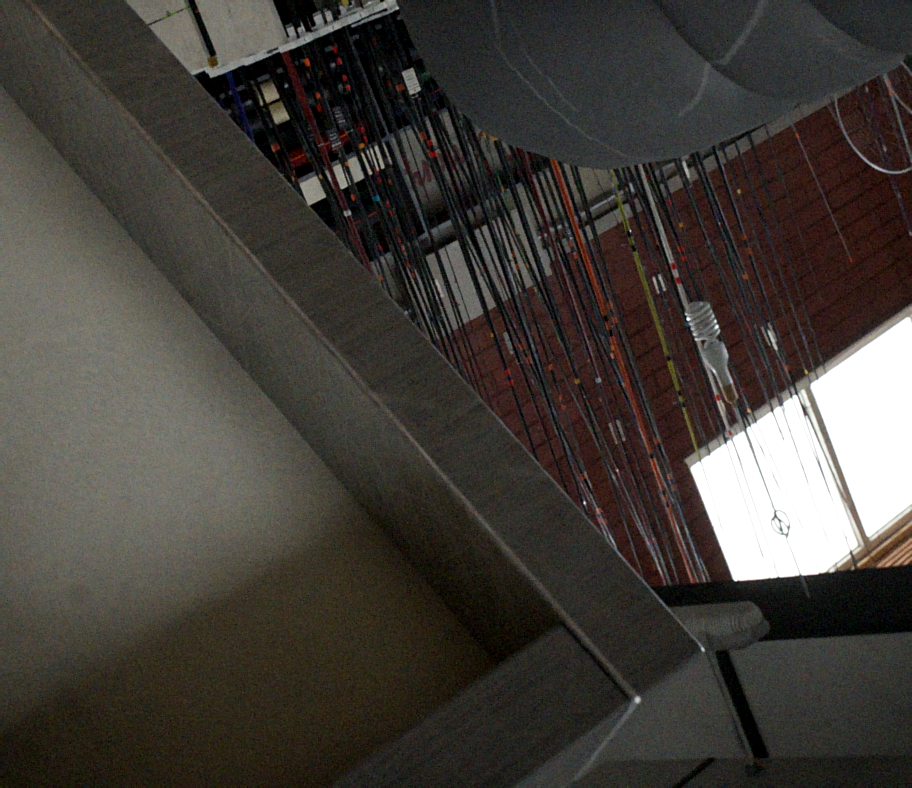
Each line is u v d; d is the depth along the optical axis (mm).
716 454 12253
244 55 7240
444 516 328
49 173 358
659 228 8230
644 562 11718
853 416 12949
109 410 336
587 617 319
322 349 333
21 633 310
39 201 354
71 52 350
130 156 349
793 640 6021
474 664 330
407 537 335
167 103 350
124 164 350
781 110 89
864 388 13043
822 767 6030
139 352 343
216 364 346
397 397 331
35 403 332
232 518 331
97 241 353
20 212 352
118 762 304
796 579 6340
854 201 13141
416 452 327
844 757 6036
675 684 324
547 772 306
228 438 339
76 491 326
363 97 7465
